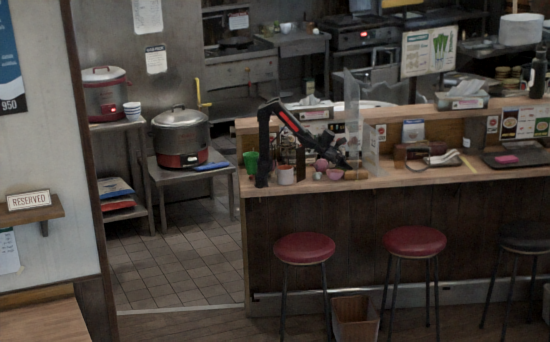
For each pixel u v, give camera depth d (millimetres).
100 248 3176
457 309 4598
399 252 3965
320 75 8677
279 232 4452
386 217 4393
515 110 4142
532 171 3895
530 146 4181
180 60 5954
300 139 3841
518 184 4283
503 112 4148
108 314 3322
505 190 4301
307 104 4236
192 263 5446
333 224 4421
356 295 4430
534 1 7628
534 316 4457
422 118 4167
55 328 3007
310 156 4190
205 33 8118
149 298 5047
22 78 2810
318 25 8313
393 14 8428
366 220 4405
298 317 4675
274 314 4709
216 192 6611
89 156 2994
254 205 4377
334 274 4572
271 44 7830
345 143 4170
